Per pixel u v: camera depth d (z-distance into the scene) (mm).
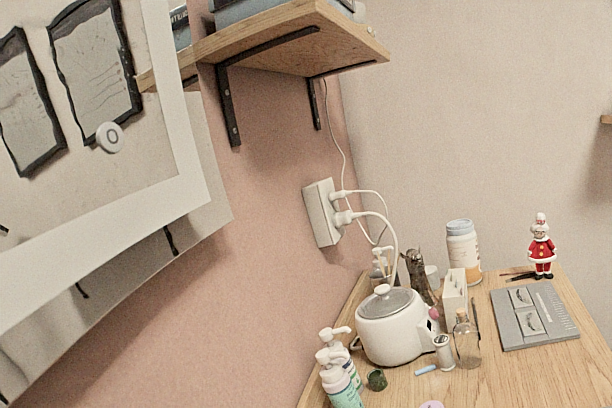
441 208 856
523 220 932
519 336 611
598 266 1073
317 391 458
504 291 746
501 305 699
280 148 389
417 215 850
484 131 765
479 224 909
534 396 508
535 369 556
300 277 464
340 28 265
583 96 760
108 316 128
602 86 752
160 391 179
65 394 88
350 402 445
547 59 687
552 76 715
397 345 539
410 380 541
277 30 203
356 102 638
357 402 459
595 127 816
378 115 673
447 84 674
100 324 120
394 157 745
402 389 525
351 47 352
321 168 542
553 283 790
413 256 654
